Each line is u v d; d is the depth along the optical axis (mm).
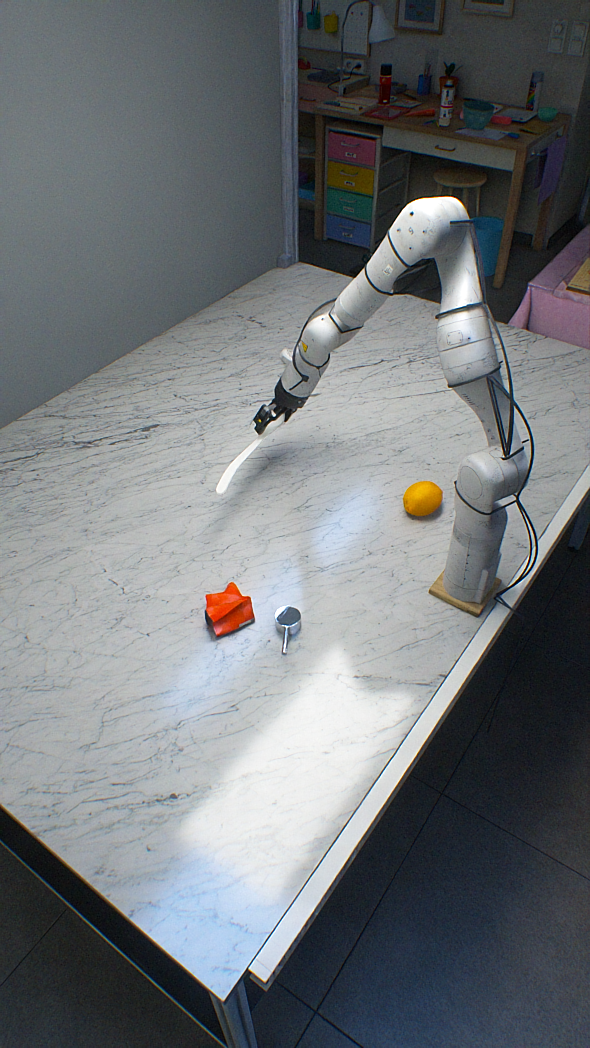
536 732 2021
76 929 1656
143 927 998
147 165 1895
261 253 2448
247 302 2352
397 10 4073
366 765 1174
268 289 2419
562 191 4223
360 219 4294
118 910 1019
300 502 1641
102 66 1665
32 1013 1531
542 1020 1516
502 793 1892
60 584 1465
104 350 2040
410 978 1580
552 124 3754
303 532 1571
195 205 2101
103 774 1165
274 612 1409
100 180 1793
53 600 1434
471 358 1170
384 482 1690
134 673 1308
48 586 1461
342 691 1277
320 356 1417
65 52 1575
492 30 3876
